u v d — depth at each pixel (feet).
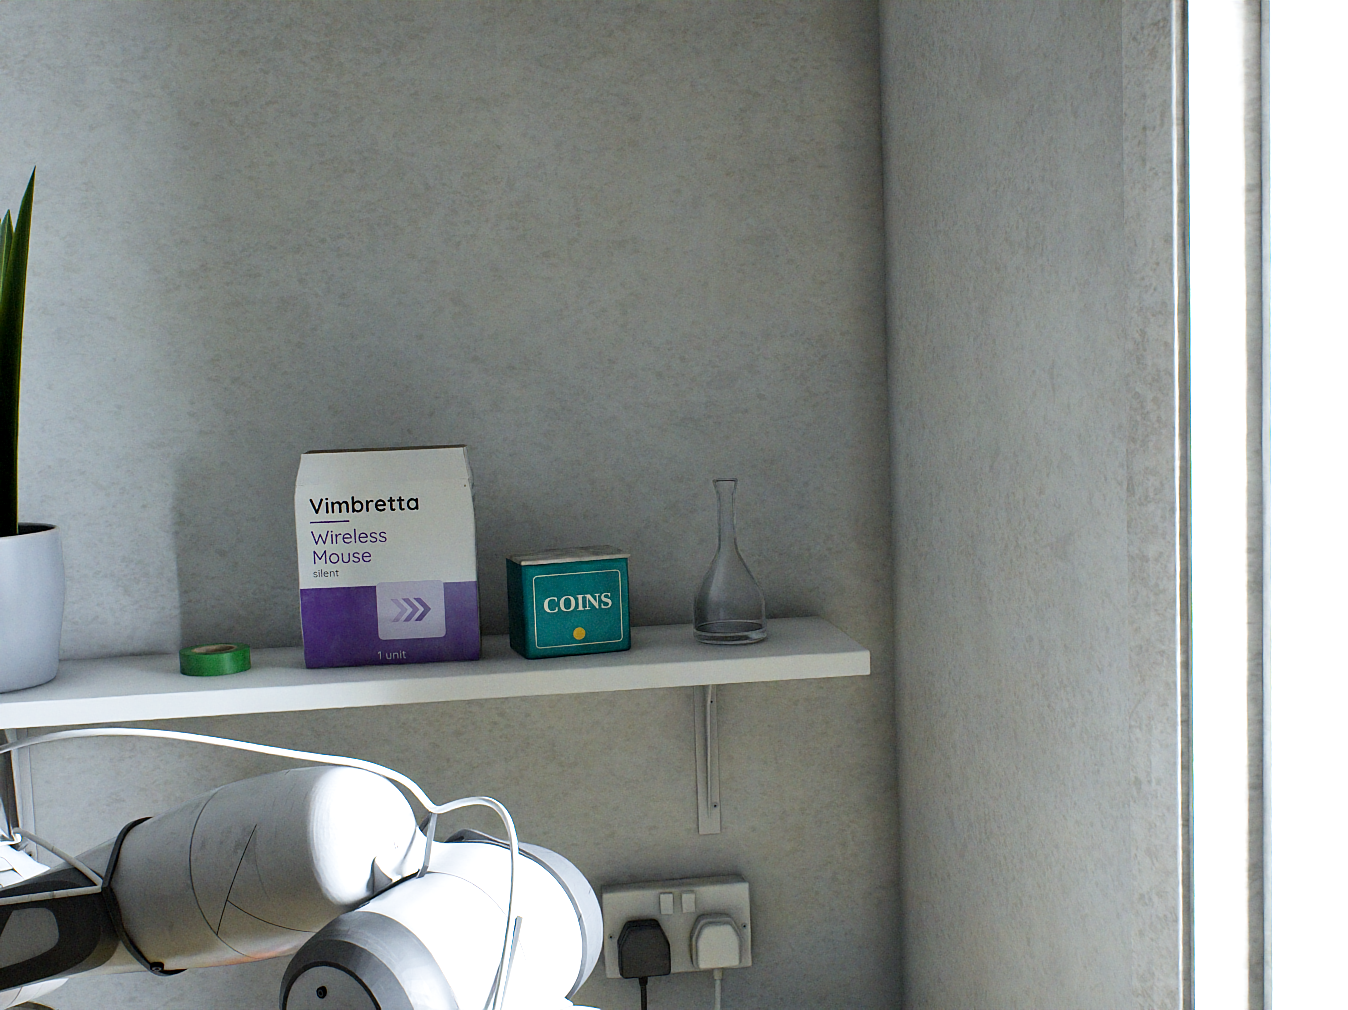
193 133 5.489
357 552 5.249
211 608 5.631
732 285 5.757
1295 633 3.593
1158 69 3.548
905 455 5.681
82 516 5.552
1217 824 3.652
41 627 5.111
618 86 5.649
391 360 5.634
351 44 5.528
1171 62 3.512
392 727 5.744
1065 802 4.378
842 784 5.964
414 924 3.201
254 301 5.561
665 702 5.856
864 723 5.954
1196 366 3.554
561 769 5.831
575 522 5.761
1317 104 3.536
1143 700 3.753
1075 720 4.282
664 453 5.779
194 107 5.483
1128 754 3.962
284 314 5.577
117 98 5.450
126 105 5.455
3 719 4.939
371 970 3.091
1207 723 3.628
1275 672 3.595
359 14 5.522
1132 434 3.742
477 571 5.316
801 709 5.921
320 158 5.547
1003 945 4.924
